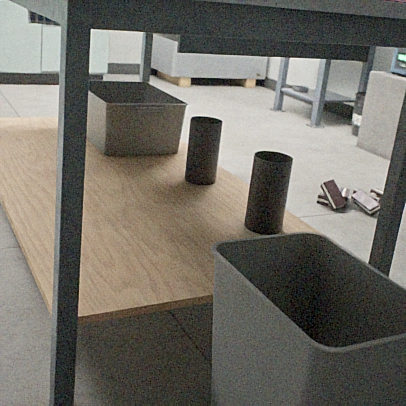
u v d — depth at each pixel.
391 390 0.945
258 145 3.356
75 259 1.049
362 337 1.123
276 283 1.234
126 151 2.155
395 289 1.052
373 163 3.244
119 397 1.253
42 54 4.227
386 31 1.202
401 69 3.312
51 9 1.012
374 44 1.199
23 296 1.590
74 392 1.254
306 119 4.179
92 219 1.583
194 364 1.386
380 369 0.908
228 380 1.120
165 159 2.172
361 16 1.162
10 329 1.443
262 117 4.090
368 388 0.914
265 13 1.064
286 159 1.625
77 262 1.052
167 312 1.588
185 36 1.246
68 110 0.954
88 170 1.964
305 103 4.774
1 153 2.041
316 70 4.655
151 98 2.500
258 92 5.042
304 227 1.685
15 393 1.233
